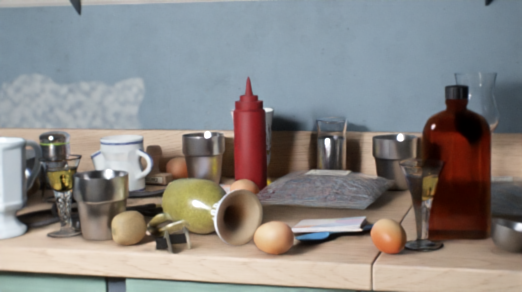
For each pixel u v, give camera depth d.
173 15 1.916
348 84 1.841
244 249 1.325
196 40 1.910
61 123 2.015
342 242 1.351
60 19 1.982
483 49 1.765
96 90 1.983
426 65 1.797
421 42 1.793
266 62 1.878
